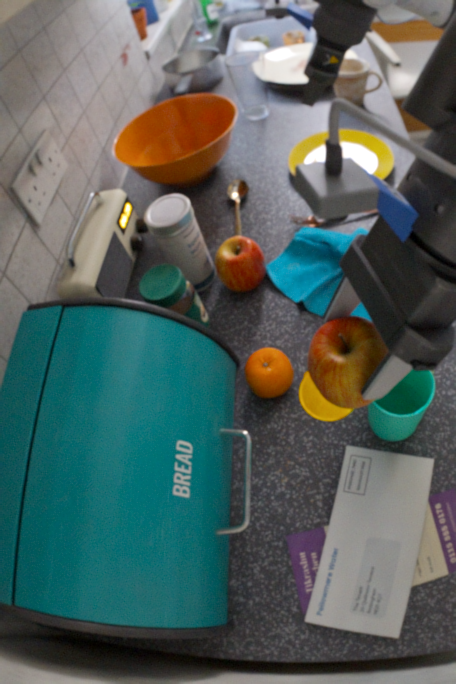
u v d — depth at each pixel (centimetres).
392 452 53.4
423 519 48.3
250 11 138.3
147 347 49.1
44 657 37.2
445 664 40.5
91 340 47.4
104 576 36.5
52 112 61.4
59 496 38.9
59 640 49.4
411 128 215.6
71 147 68.5
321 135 83.5
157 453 44.6
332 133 21.1
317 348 37.5
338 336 38.1
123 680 34.7
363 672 42.3
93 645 51.0
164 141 87.5
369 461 52.9
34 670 30.9
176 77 99.4
